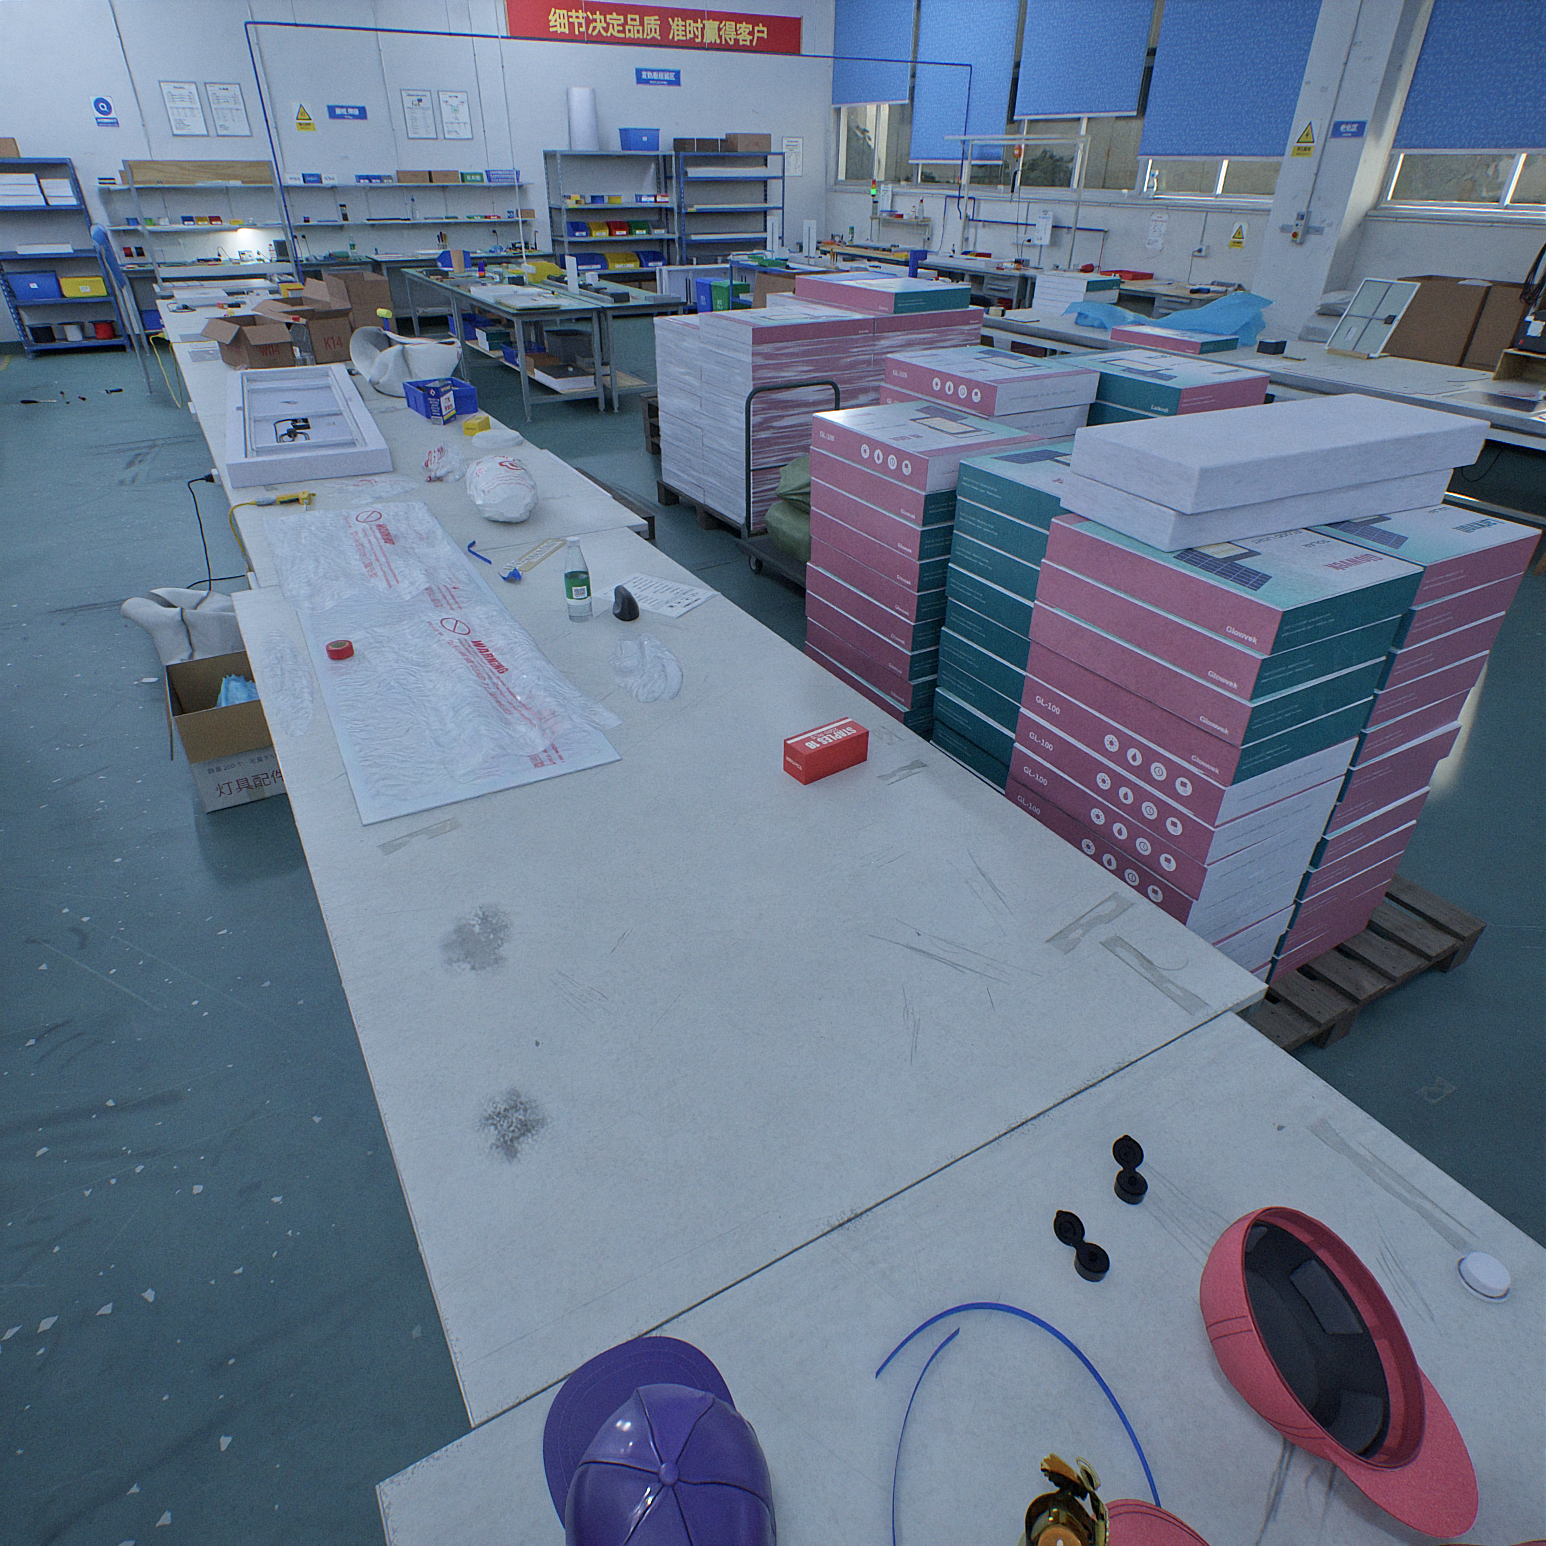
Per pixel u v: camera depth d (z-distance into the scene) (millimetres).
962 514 2330
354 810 1797
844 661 2872
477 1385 958
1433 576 1745
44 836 2929
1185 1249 1083
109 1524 1461
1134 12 8789
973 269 10232
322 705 2138
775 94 12434
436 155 10917
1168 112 8758
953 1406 945
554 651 2378
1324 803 1928
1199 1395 955
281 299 6300
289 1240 1845
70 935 2560
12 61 8944
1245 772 1722
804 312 4870
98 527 5345
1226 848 1812
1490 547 1799
